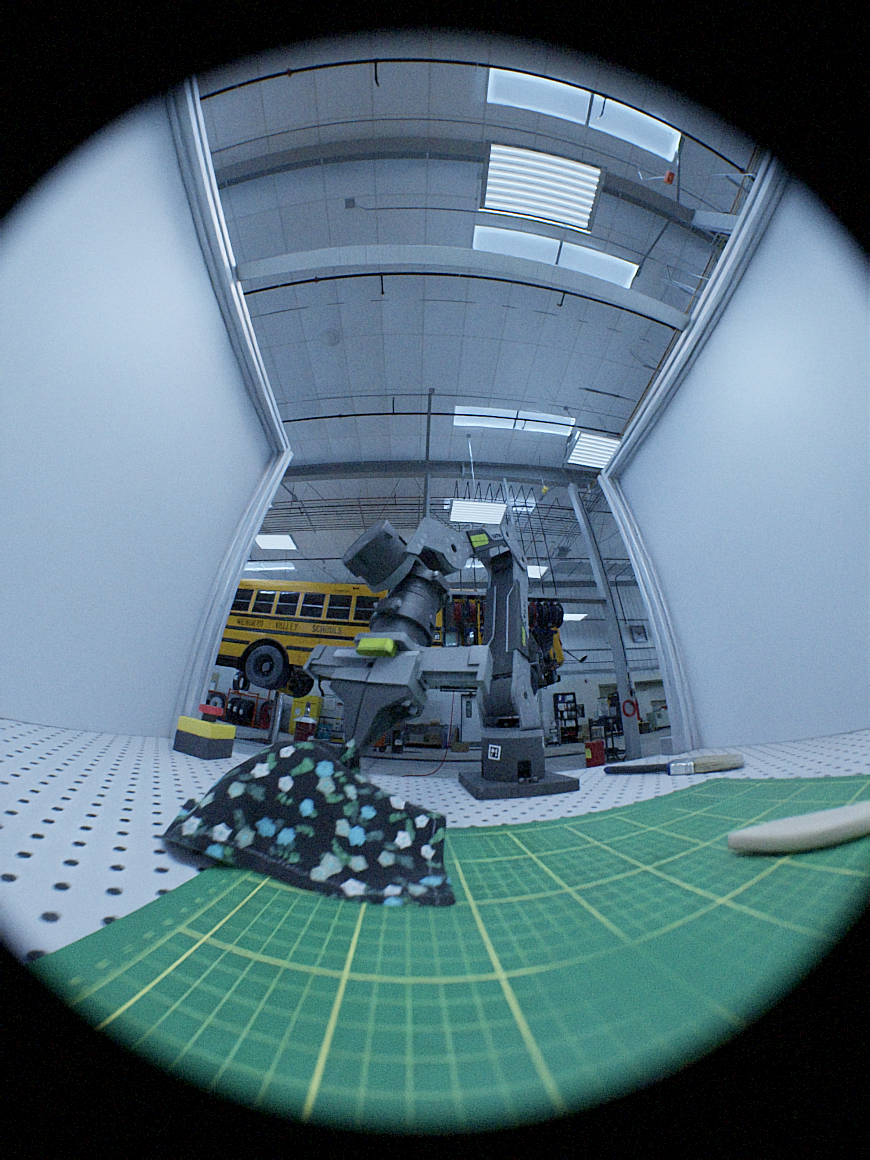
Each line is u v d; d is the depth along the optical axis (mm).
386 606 259
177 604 430
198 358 377
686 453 481
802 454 226
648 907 62
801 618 243
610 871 98
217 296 359
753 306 227
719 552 413
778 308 185
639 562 618
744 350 280
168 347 304
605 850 123
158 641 382
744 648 344
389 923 75
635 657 11925
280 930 60
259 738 6722
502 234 2899
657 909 59
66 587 218
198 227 238
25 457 146
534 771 327
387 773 4293
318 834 122
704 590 449
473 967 51
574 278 357
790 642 258
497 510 5823
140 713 327
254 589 7083
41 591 184
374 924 73
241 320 414
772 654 287
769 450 284
